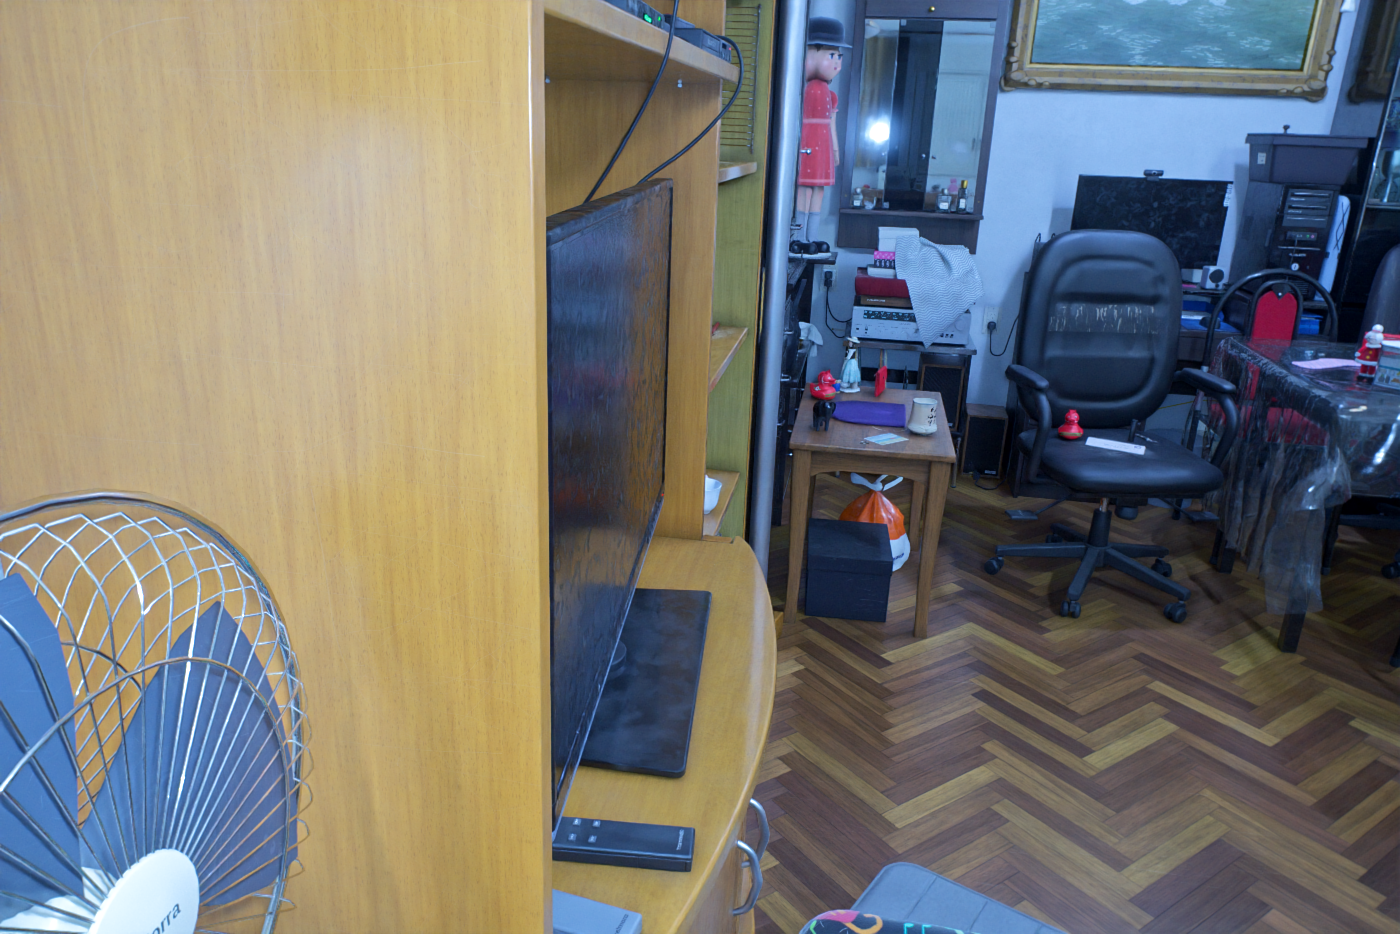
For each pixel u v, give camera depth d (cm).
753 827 207.8
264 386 66.9
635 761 117.6
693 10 157.8
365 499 68.2
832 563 293.2
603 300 104.2
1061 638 292.2
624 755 118.6
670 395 178.0
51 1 61.2
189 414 68.5
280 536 70.3
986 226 427.1
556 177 169.5
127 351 67.8
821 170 406.8
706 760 120.7
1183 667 278.6
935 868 198.1
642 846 102.8
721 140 237.5
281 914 81.5
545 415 66.1
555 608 89.0
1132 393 325.9
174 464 69.9
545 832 75.4
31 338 68.8
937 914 184.4
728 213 242.5
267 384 66.8
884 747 236.7
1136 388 325.0
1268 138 363.8
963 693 261.1
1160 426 440.5
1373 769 235.6
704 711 130.8
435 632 70.6
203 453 69.3
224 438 68.6
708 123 162.6
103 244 65.6
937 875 195.2
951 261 398.8
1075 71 400.5
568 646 96.4
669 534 186.5
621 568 131.0
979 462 428.1
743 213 241.9
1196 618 307.9
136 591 73.9
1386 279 350.1
